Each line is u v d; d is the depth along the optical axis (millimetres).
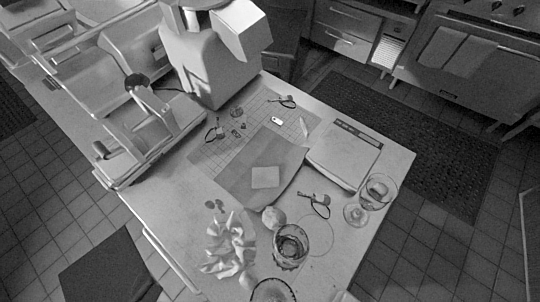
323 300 577
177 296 1383
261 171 765
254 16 688
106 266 1481
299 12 2024
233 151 823
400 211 1589
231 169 781
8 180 1848
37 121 2166
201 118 868
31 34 683
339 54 2497
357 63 2408
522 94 1550
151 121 856
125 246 1538
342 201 713
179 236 679
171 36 753
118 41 831
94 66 882
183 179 776
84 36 816
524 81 1503
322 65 2414
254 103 939
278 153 806
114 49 840
